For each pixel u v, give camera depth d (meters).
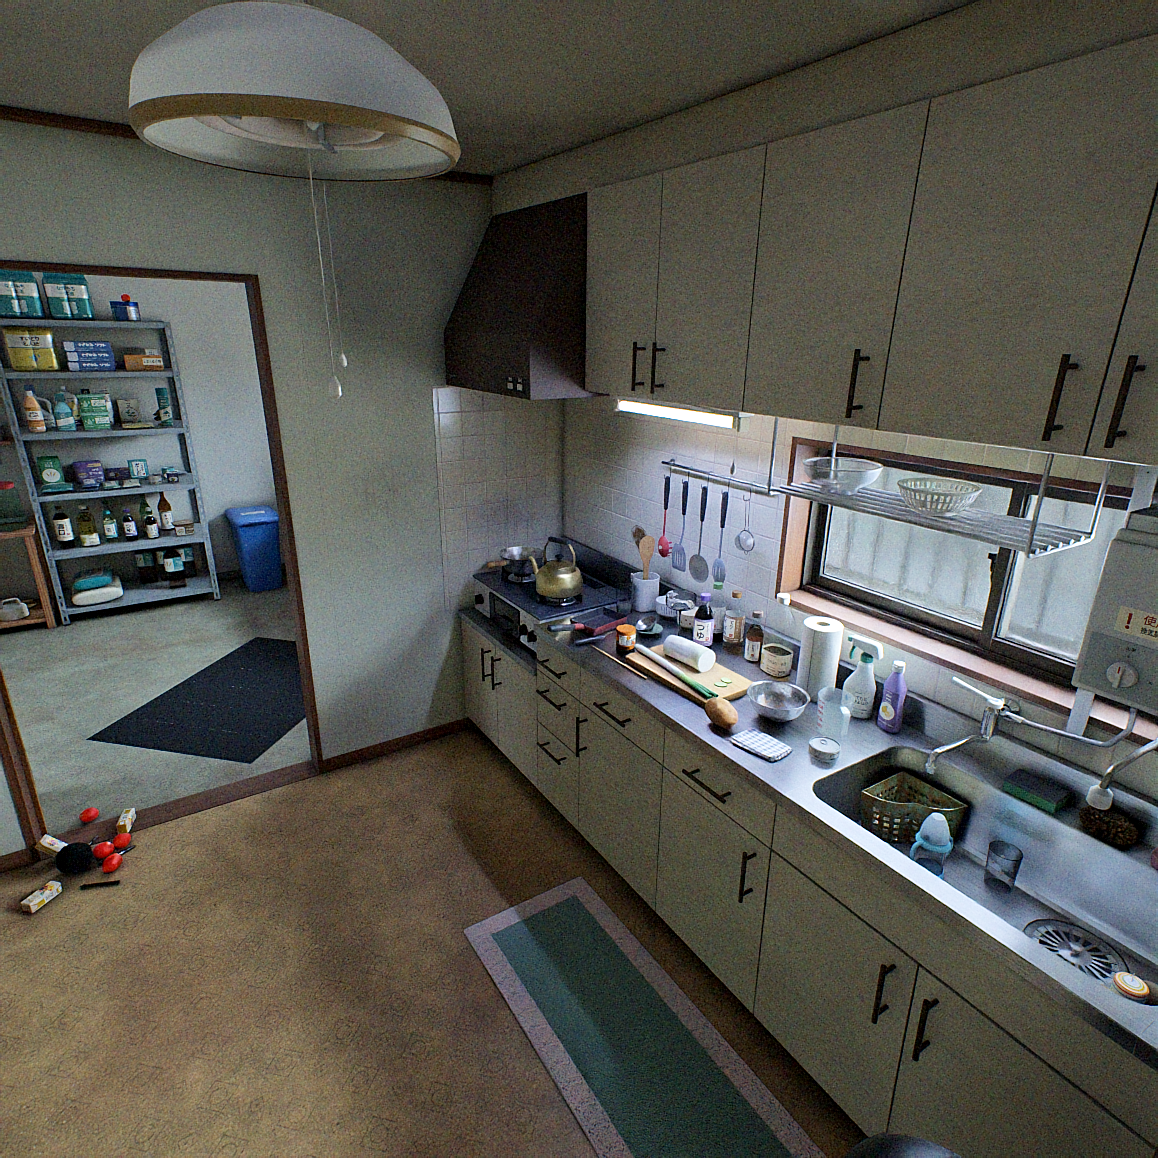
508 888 2.512
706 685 2.170
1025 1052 1.327
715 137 1.831
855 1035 1.670
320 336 2.634
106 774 3.139
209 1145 1.754
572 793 2.650
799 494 1.868
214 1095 1.861
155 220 2.292
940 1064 1.487
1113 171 1.157
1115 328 1.186
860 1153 1.078
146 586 5.037
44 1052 1.976
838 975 1.679
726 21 1.368
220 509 5.316
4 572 4.758
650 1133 1.768
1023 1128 1.361
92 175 2.186
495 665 3.044
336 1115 1.812
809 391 1.696
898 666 1.919
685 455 2.613
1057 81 1.199
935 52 1.365
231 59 0.827
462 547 3.186
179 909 2.428
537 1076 1.901
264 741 3.373
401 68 0.912
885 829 1.860
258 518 5.064
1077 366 1.234
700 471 2.504
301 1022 2.043
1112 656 1.436
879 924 1.550
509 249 2.622
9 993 2.145
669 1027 2.023
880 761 1.894
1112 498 1.616
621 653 2.427
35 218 2.148
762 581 2.402
